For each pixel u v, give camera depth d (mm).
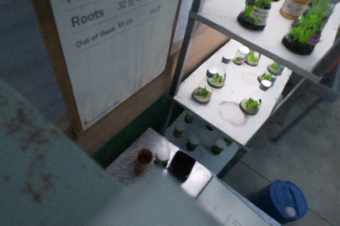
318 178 2104
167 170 818
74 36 399
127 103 763
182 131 1409
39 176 234
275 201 1476
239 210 874
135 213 119
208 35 1078
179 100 1007
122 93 669
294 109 2699
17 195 218
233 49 1385
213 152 1328
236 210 872
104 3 412
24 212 210
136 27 537
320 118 2680
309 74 593
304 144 2354
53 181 233
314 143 2391
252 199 1733
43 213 212
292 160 2186
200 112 982
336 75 1865
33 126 270
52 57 387
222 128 946
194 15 700
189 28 740
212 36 1143
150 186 130
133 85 699
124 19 484
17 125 267
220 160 1321
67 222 211
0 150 244
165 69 846
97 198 230
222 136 1443
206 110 997
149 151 868
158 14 585
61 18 357
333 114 2777
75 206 221
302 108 2740
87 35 423
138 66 656
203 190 900
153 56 699
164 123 1183
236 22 702
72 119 538
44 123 275
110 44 493
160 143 1023
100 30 443
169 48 767
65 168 244
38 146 255
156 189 129
